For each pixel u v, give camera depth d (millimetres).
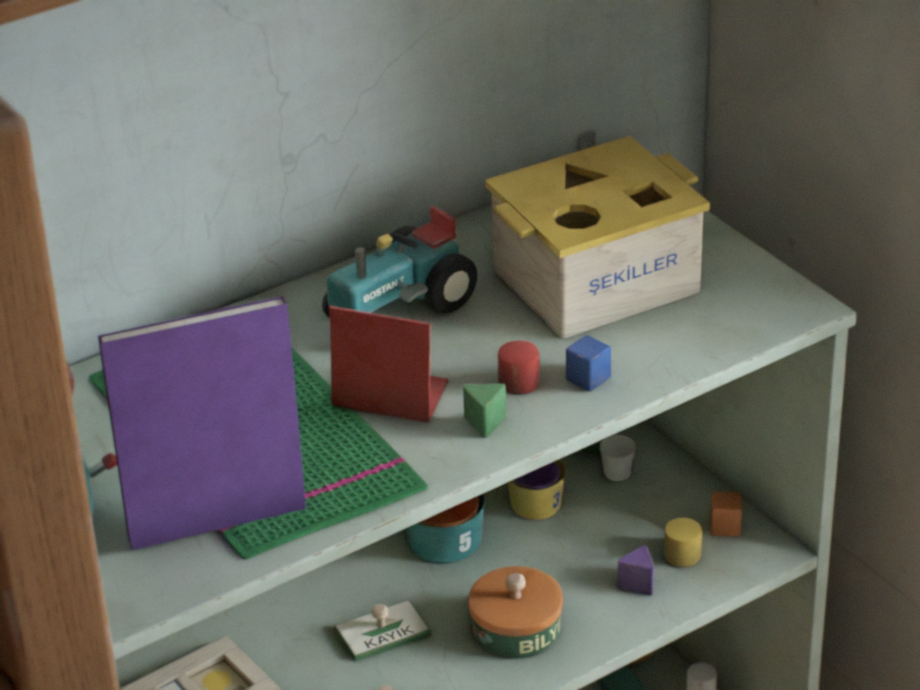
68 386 1173
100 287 2383
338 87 2435
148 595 2116
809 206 2674
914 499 2711
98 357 2410
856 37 2495
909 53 2432
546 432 2298
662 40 2677
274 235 2483
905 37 2429
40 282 1130
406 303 2480
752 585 2607
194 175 2382
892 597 2821
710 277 2510
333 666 2513
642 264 2421
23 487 1186
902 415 2671
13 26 2175
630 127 2717
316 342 2426
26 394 1158
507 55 2551
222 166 2398
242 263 2476
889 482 2740
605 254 2388
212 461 2134
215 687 2480
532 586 2538
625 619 2566
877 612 2860
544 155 2658
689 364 2385
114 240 2364
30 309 1134
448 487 2233
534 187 2446
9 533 1196
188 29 2290
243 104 2374
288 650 2534
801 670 2766
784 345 2412
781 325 2437
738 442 2698
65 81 2237
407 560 2650
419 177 2563
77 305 2377
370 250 2574
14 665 1252
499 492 2744
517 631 2490
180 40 2291
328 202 2504
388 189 2545
